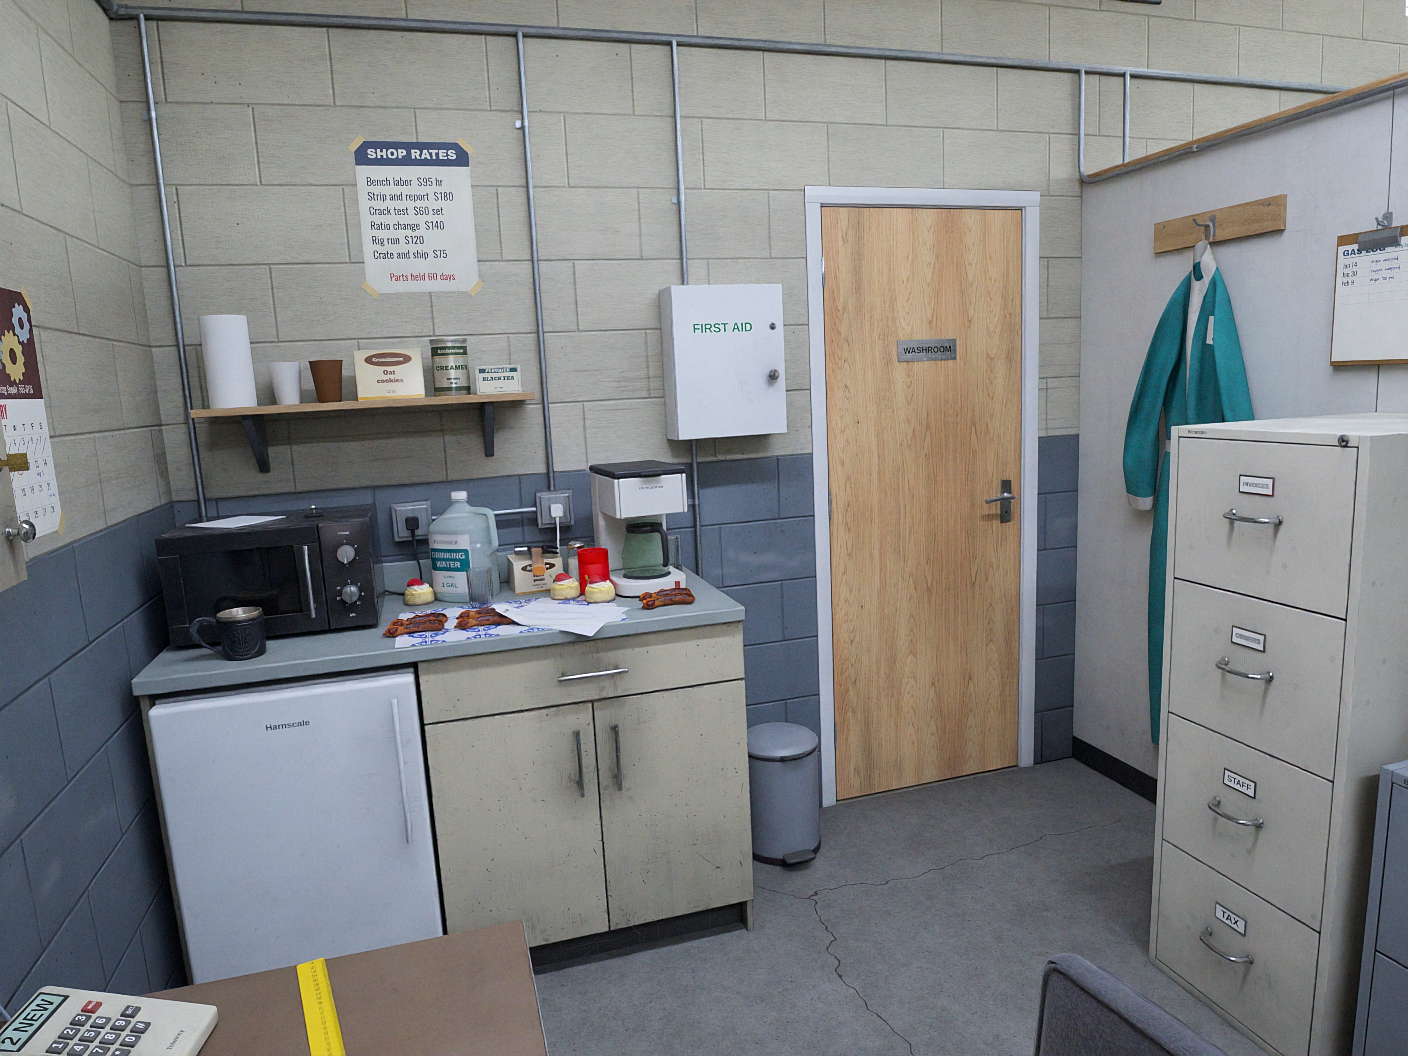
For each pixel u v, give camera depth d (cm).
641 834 226.1
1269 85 320.2
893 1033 200.8
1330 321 224.7
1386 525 159.6
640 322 268.1
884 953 229.3
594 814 221.7
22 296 157.7
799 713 302.4
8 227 154.5
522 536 266.9
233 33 226.8
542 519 261.2
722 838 232.9
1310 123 224.2
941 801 309.8
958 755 325.2
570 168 256.0
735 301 260.9
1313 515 167.5
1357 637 161.4
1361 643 162.0
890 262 290.1
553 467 264.8
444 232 248.5
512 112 249.3
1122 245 290.3
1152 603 283.7
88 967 157.8
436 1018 103.5
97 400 190.3
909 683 314.7
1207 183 256.2
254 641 197.4
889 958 227.2
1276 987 184.2
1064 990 73.1
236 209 232.9
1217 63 314.7
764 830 273.5
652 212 264.5
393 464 253.4
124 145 222.9
